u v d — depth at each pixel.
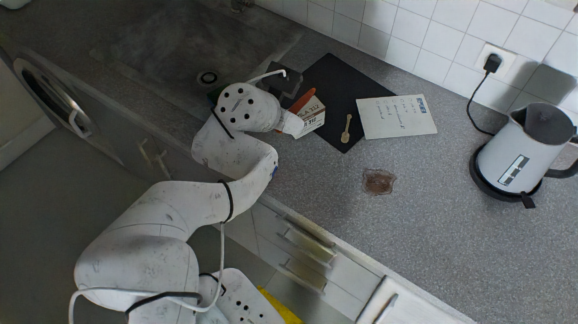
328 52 1.327
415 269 0.939
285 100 1.211
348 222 1.002
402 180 1.067
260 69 1.280
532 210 1.021
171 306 0.408
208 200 0.543
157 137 1.358
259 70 1.278
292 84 0.757
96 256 0.435
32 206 2.034
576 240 0.978
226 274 0.706
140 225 0.474
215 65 1.532
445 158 1.105
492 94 1.166
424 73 1.252
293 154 1.110
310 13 1.345
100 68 1.284
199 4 1.467
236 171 0.625
